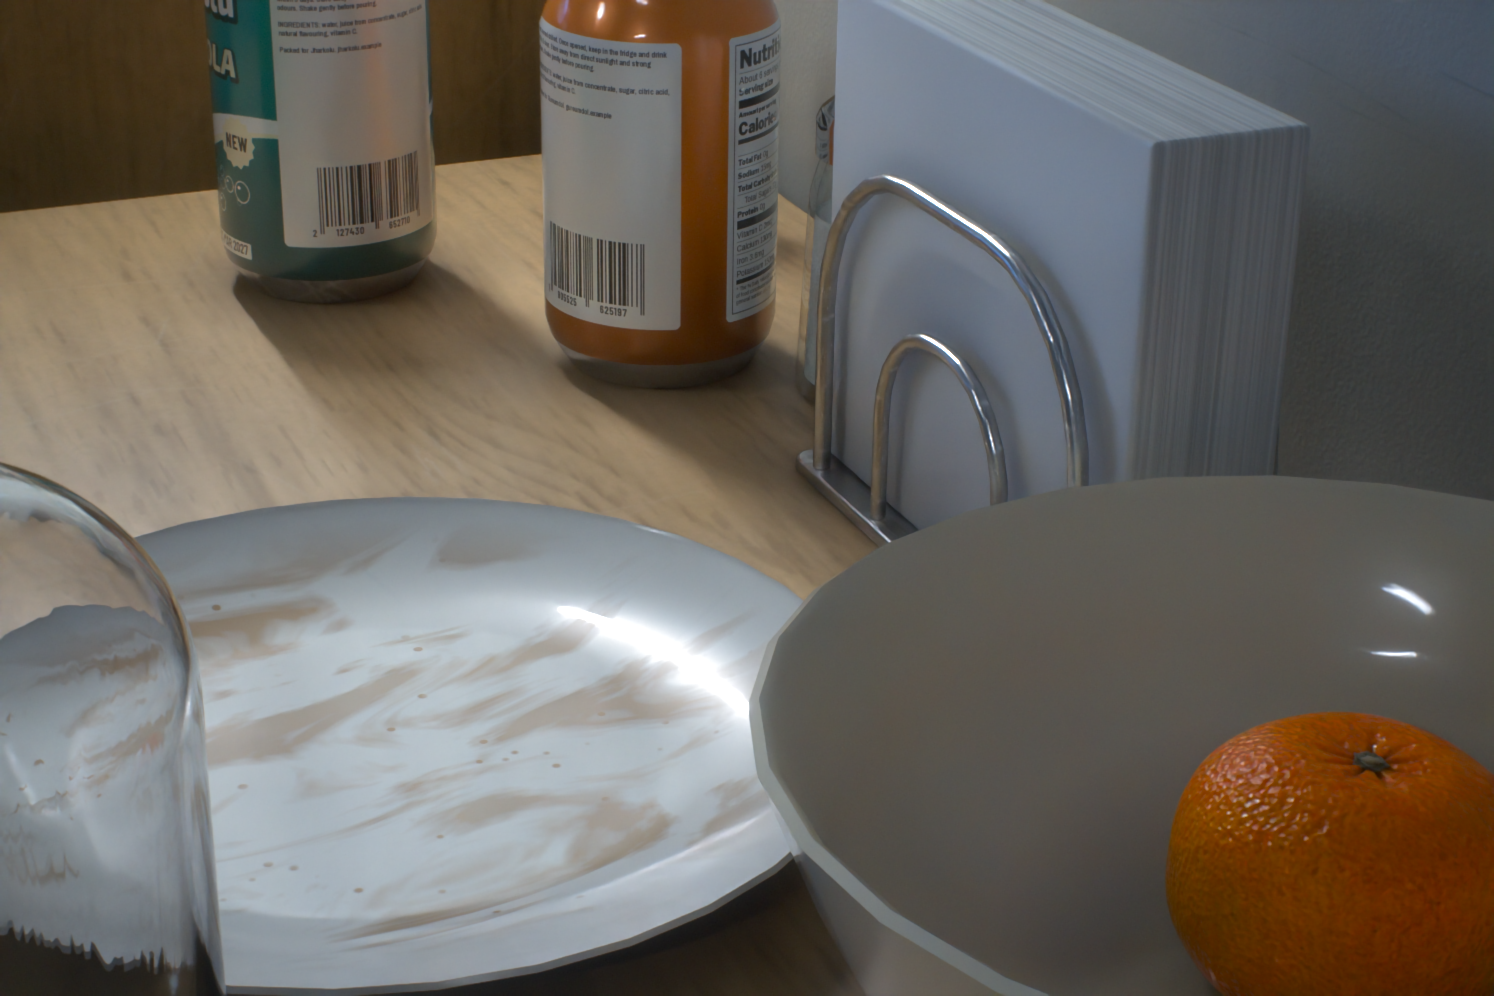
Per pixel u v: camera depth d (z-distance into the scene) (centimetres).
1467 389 58.8
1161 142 51.0
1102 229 53.2
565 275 72.0
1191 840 44.4
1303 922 42.7
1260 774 44.0
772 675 43.9
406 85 76.7
